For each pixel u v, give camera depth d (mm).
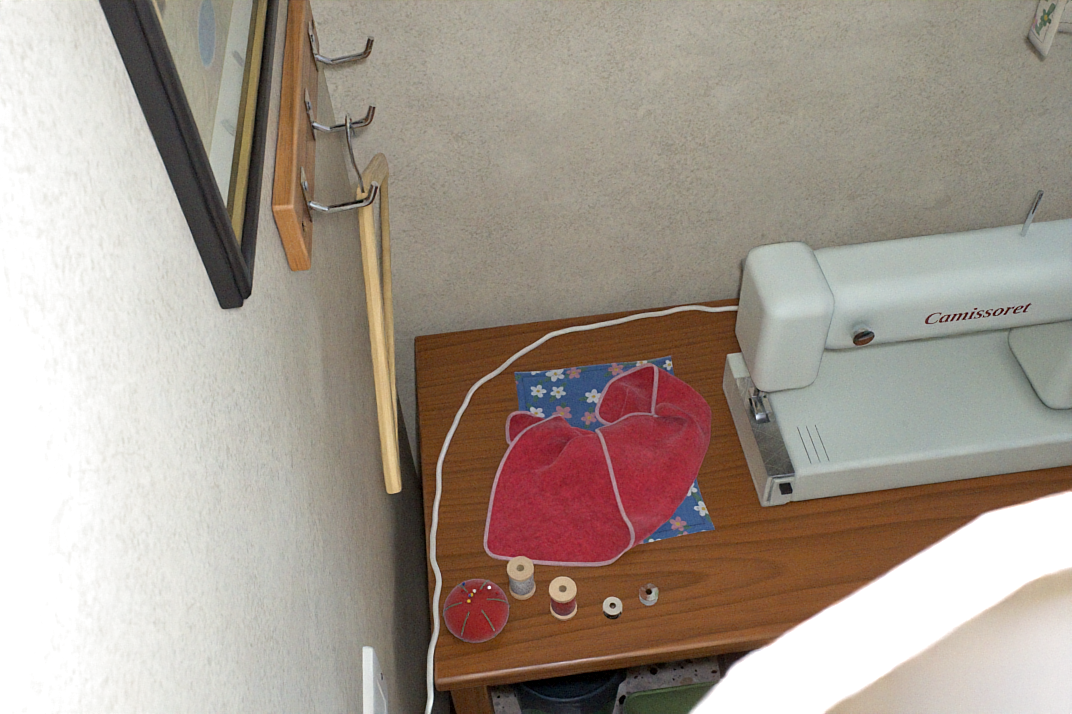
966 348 1180
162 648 369
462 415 1224
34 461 286
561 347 1291
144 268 401
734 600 1045
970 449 1086
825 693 99
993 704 260
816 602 1040
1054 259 972
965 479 1132
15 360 282
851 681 100
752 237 1294
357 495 912
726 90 1121
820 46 1094
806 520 1105
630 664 1023
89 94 364
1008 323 1002
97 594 318
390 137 1111
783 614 1032
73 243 333
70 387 316
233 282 498
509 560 1086
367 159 1129
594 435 1155
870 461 1081
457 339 1309
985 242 990
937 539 1083
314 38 851
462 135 1121
